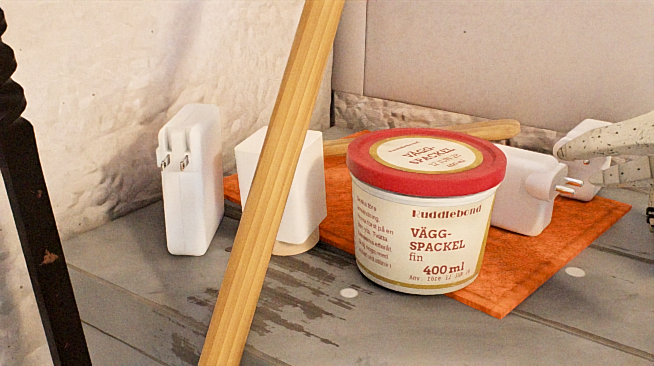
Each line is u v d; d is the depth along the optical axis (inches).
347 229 20.18
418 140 17.98
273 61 26.51
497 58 25.68
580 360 14.64
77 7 18.69
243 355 14.95
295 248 18.78
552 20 24.07
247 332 14.47
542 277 17.69
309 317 16.01
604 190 23.94
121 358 18.26
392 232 16.09
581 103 24.39
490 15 25.32
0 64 14.10
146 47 21.11
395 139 18.02
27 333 19.74
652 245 19.92
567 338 15.40
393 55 28.23
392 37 27.99
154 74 21.60
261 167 14.34
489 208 16.42
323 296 16.90
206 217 18.57
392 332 15.49
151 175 22.45
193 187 17.72
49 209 15.34
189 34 22.39
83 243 19.36
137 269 18.01
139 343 17.30
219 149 19.93
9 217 18.31
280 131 14.27
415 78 27.97
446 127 23.66
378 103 29.47
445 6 26.23
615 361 14.63
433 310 16.39
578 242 19.66
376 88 29.21
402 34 27.68
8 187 14.73
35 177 15.01
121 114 20.79
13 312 19.23
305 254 18.98
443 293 16.72
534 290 17.34
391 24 27.83
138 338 17.26
